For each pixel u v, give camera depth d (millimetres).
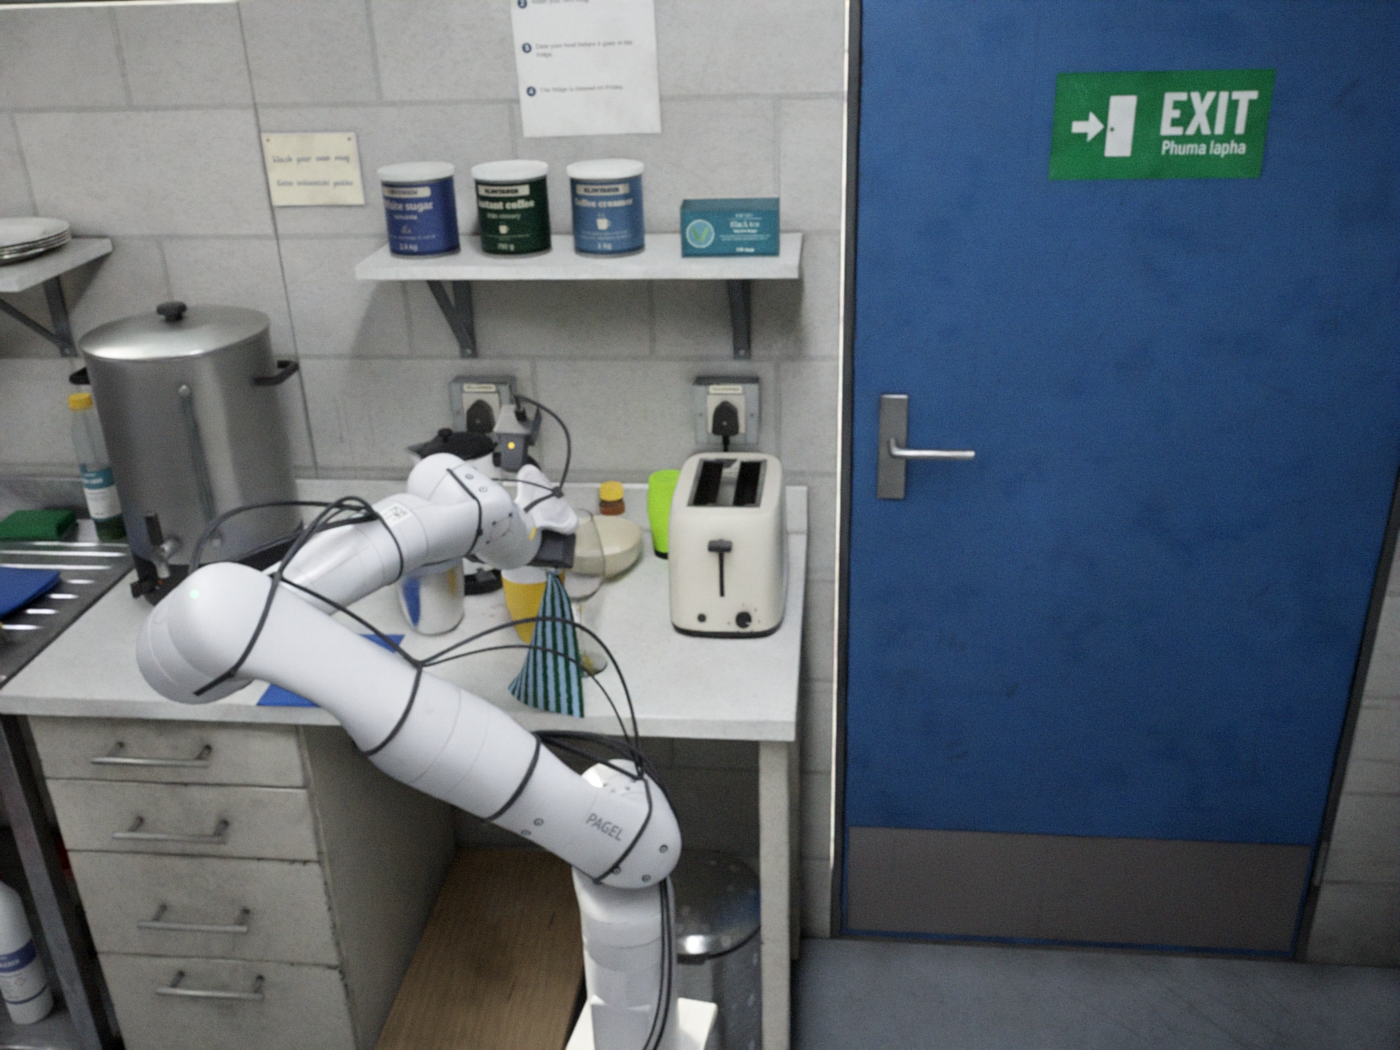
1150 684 2227
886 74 1851
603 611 1926
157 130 1995
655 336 2053
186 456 1829
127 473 1856
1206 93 1815
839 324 2014
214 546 1880
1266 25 1772
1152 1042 2287
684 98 1893
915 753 2338
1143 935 2457
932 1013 2363
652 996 1255
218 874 1900
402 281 2058
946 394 2044
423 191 1832
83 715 1761
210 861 1890
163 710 1743
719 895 2103
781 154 1913
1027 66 1827
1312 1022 2317
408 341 2100
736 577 1791
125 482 1869
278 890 1902
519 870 2420
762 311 2017
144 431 1811
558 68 1892
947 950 2506
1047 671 2238
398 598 1984
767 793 1746
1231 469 2048
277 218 2035
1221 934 2437
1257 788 2294
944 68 1839
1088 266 1936
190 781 1830
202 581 954
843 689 2295
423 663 1065
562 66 1890
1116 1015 2345
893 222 1939
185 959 1982
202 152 2003
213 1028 2040
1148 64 1809
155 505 1861
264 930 1938
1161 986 2406
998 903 2461
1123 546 2123
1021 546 2142
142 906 1945
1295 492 2053
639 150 1932
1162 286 1937
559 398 2115
